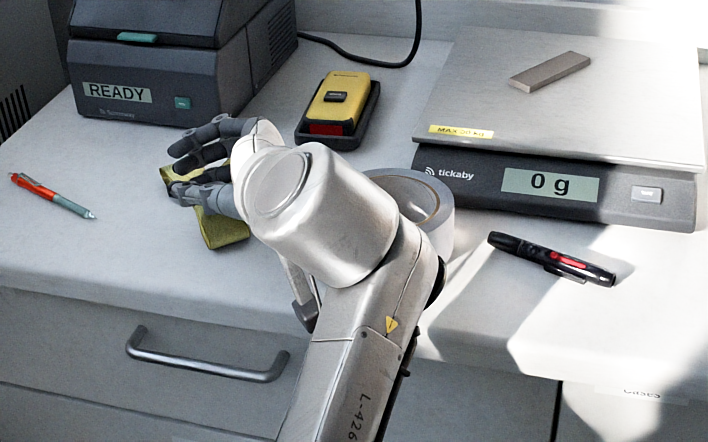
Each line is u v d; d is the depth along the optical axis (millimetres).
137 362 872
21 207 880
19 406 978
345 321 602
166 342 842
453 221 770
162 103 973
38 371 929
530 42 1020
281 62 1094
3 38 1126
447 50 1121
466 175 836
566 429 760
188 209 862
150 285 772
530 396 750
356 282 607
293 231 572
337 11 1162
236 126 779
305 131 935
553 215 808
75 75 989
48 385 938
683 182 799
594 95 910
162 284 771
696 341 680
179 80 948
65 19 1322
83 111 1015
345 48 1140
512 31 1047
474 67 974
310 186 572
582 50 998
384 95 1031
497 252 784
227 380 848
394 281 610
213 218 811
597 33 1080
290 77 1081
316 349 609
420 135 861
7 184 916
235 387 850
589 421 748
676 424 723
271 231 582
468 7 1108
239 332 806
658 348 677
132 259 802
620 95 908
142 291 775
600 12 1064
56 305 859
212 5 932
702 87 1015
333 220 575
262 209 590
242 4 965
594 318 708
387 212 602
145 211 863
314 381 592
